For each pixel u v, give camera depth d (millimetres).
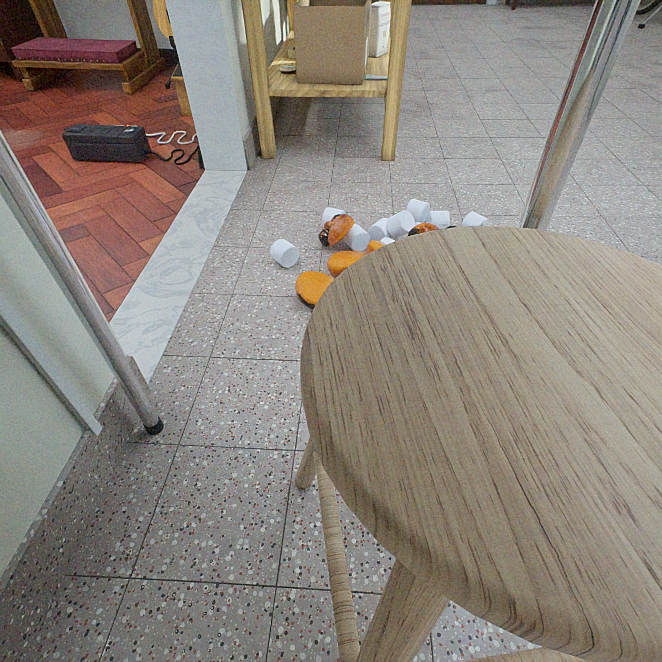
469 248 327
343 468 199
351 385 233
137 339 887
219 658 510
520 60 2423
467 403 226
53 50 1952
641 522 181
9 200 390
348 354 249
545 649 362
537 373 241
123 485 662
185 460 690
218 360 844
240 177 1424
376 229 1099
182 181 1405
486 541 175
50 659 513
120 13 2271
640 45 2583
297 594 554
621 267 306
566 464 201
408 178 1408
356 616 537
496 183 1374
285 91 1376
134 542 602
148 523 620
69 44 2029
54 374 533
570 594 162
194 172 1453
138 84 2096
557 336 262
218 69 1248
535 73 2237
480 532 177
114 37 2349
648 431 214
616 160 1478
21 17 2130
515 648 515
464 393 231
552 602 160
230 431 727
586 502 188
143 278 1034
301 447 704
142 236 1169
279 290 998
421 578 182
